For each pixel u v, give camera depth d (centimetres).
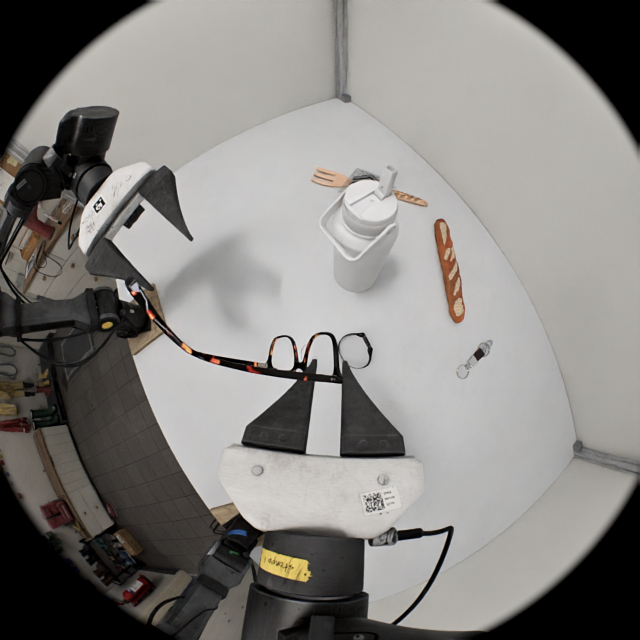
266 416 13.7
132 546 93.8
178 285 49.6
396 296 46.4
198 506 116.5
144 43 14.8
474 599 15.8
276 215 51.5
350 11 24.8
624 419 17.0
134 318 42.2
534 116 18.4
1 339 75.0
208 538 110.0
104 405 133.3
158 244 52.5
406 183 51.8
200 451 42.1
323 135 56.6
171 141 47.6
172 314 48.4
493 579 18.7
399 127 52.4
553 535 17.7
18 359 100.1
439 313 45.3
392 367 43.8
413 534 7.7
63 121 6.5
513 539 27.0
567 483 28.3
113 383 136.6
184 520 113.3
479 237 48.1
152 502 116.1
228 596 63.2
